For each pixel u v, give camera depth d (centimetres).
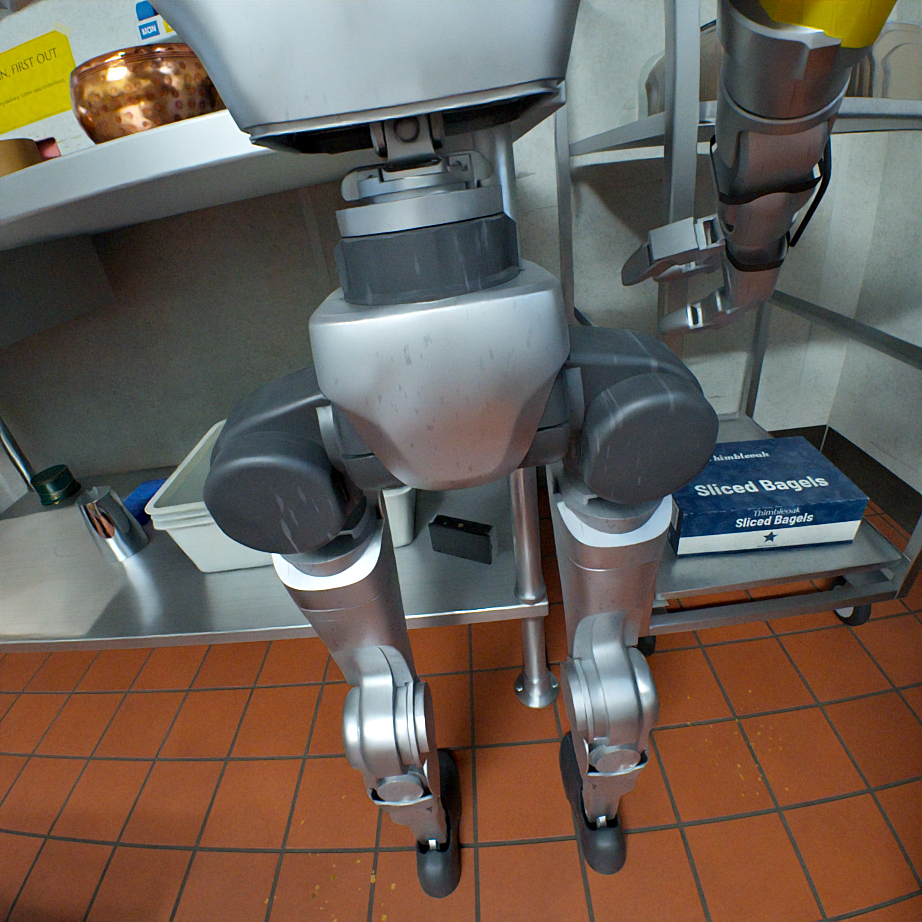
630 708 41.8
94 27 80.7
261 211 101.1
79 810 74.2
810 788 63.5
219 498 27.3
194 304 111.5
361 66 15.8
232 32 14.8
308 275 108.6
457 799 69.4
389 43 15.5
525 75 16.4
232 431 27.5
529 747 76.6
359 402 23.0
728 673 82.0
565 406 25.1
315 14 14.8
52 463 135.0
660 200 100.2
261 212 101.2
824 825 59.0
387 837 67.5
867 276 106.3
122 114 43.2
